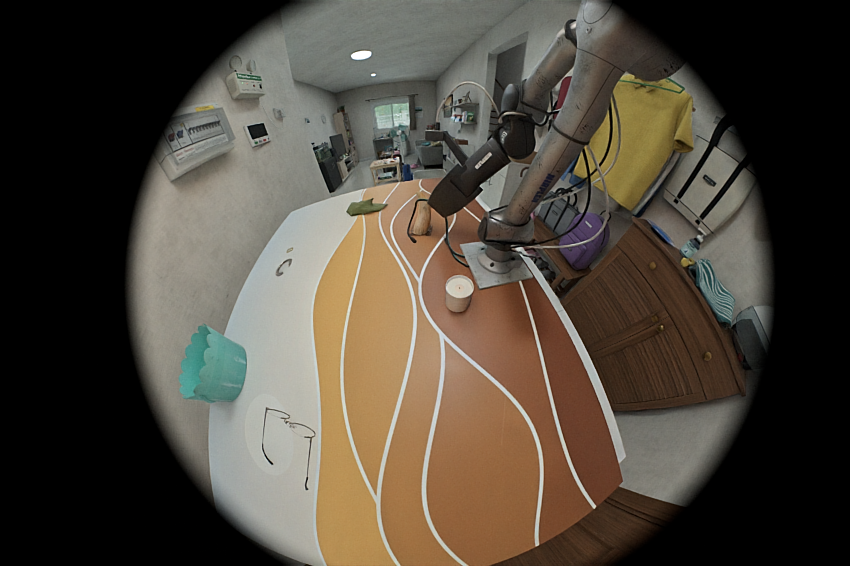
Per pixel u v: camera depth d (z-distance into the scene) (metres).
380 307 0.332
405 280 0.377
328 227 0.522
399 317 0.321
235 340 0.231
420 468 0.162
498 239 0.324
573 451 0.160
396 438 0.190
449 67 1.948
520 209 0.238
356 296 0.346
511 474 0.153
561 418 0.202
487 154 0.250
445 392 0.241
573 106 0.073
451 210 0.361
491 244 0.337
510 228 0.291
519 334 0.305
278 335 0.268
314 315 0.309
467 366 0.269
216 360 0.123
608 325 0.664
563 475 0.135
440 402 0.231
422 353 0.280
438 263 0.412
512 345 0.291
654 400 0.324
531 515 0.096
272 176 0.575
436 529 0.090
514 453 0.175
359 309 0.327
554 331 0.307
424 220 0.442
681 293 0.271
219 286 0.298
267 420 0.152
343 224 0.528
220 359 0.134
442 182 0.309
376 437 0.187
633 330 0.505
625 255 0.522
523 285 0.378
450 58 1.540
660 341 0.360
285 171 0.686
